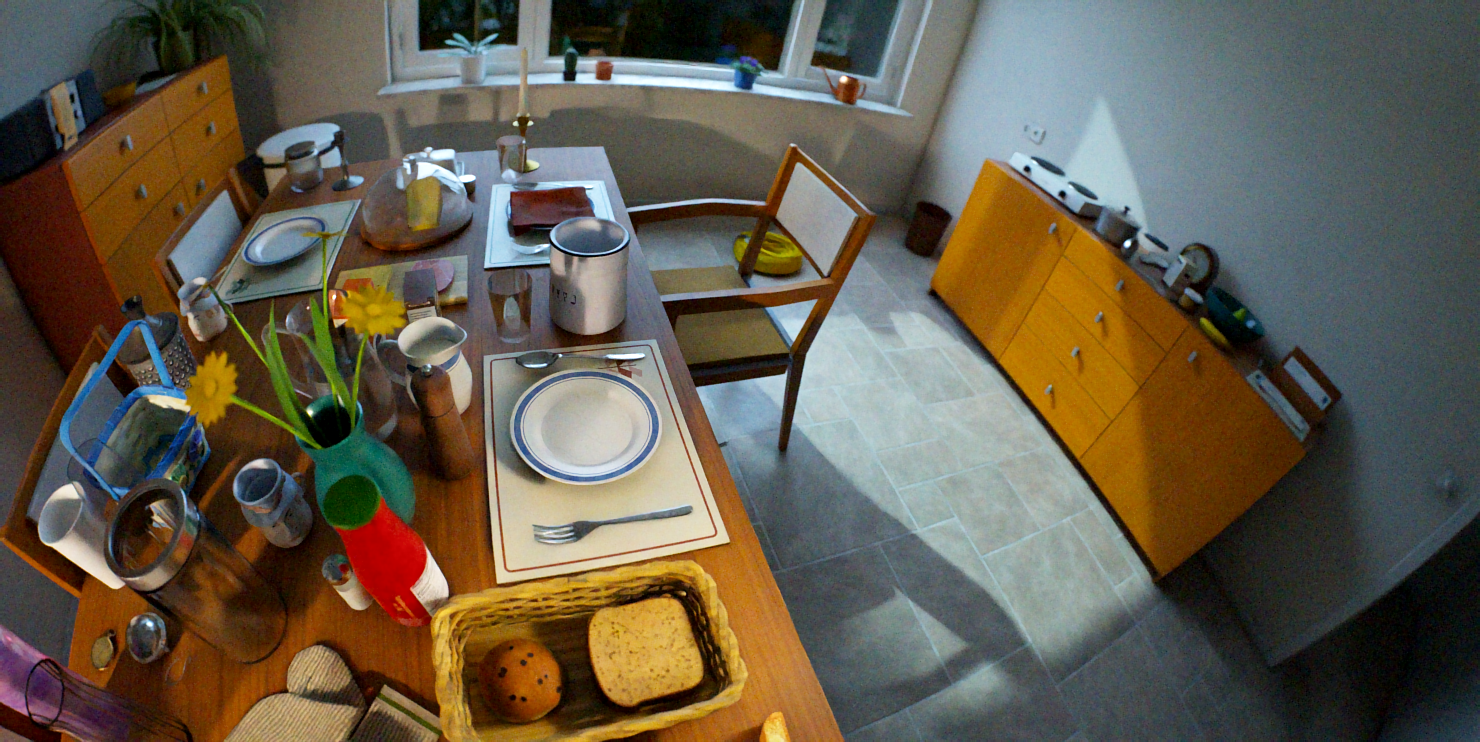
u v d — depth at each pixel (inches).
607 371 31.24
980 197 89.26
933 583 59.08
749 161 111.91
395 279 34.34
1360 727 41.36
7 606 16.13
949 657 52.23
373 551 15.36
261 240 34.47
